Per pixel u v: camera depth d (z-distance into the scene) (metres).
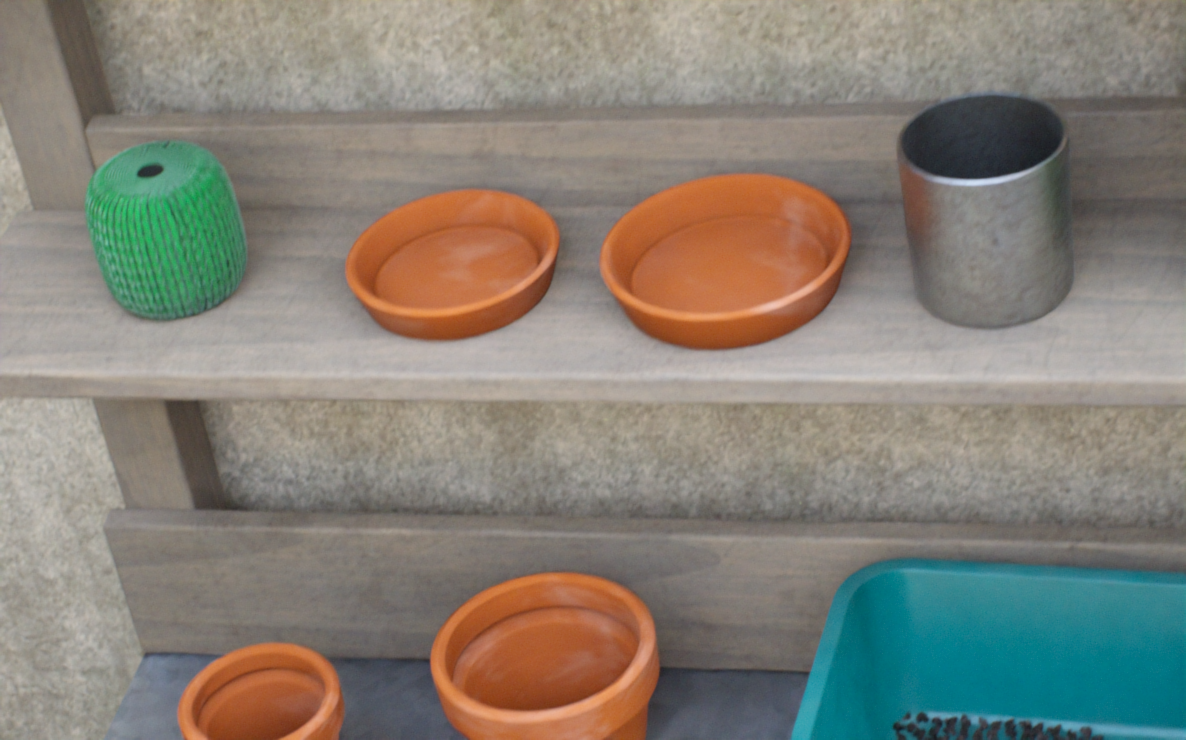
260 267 1.613
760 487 1.792
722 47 1.616
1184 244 1.506
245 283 1.603
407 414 1.814
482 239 1.588
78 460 1.891
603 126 1.583
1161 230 1.518
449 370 1.513
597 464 1.807
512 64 1.650
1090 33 1.566
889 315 1.495
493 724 1.611
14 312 1.613
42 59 1.632
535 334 1.527
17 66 1.638
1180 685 1.656
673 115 1.577
